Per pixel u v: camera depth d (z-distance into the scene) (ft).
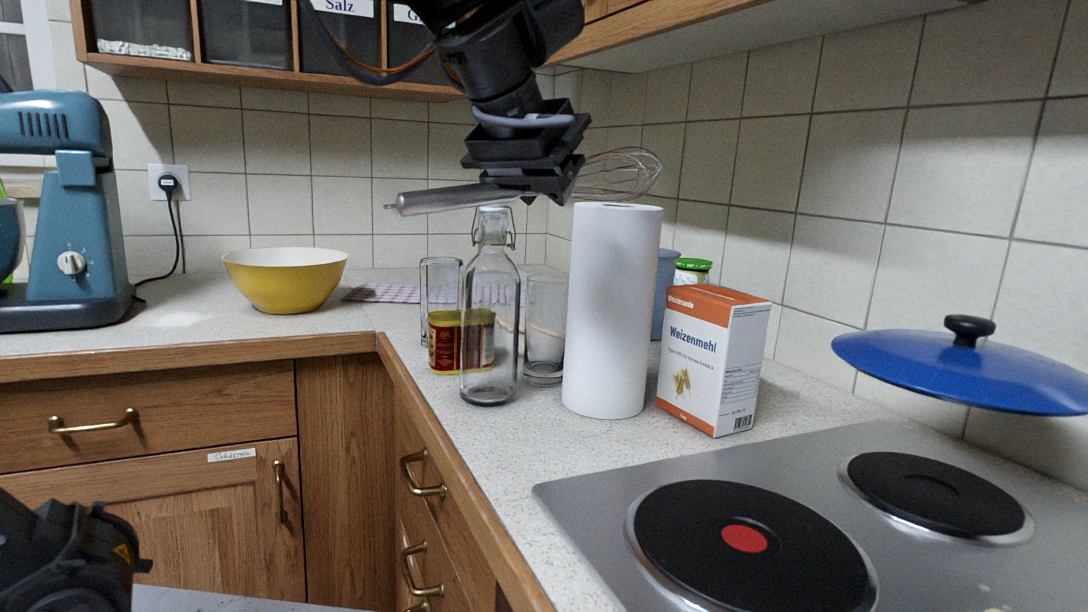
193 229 4.695
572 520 1.668
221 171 4.675
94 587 1.248
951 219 2.369
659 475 1.933
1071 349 2.030
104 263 3.281
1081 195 1.983
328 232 5.103
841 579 1.429
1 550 1.188
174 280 4.472
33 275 3.169
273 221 4.911
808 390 2.809
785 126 3.108
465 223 5.567
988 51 2.216
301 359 3.392
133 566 1.411
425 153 5.264
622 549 1.552
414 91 4.359
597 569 1.471
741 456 2.088
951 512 1.739
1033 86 2.091
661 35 3.022
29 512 1.276
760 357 2.264
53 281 3.204
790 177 3.095
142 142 4.426
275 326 3.430
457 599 2.410
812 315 3.021
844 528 1.689
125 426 3.110
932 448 2.218
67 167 3.076
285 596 3.699
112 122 4.325
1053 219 2.058
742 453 2.110
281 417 3.420
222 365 3.226
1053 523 1.762
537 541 1.600
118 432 3.104
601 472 1.935
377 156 5.110
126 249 4.550
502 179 1.704
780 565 1.470
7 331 3.058
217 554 3.470
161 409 3.159
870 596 1.394
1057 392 1.498
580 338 2.352
